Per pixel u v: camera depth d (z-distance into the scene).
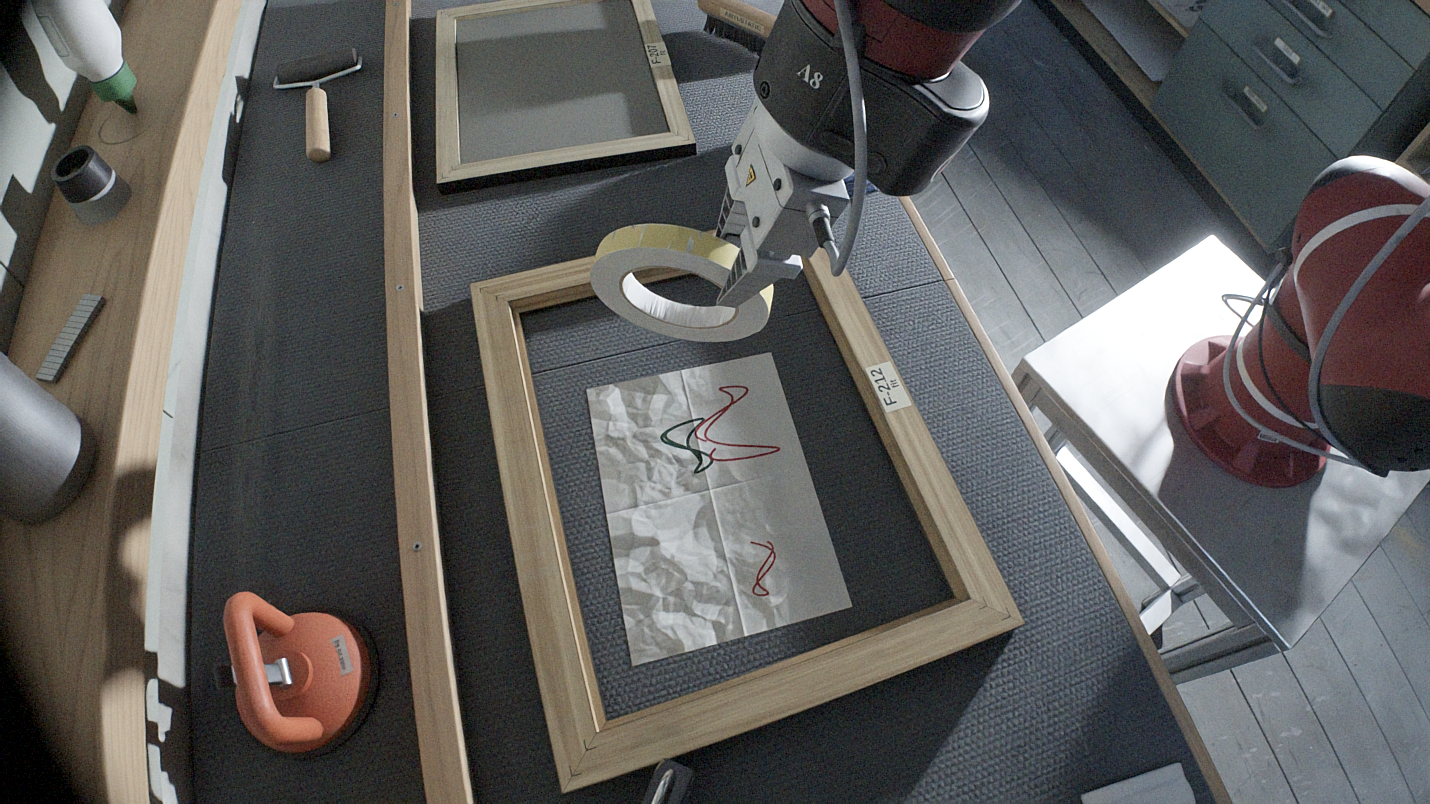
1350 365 0.491
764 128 0.357
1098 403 0.845
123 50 0.535
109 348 0.384
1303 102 1.692
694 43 0.964
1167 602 1.361
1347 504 0.792
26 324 0.388
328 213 0.767
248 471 0.604
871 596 0.587
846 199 0.366
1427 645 1.463
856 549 0.607
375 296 0.712
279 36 0.936
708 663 0.551
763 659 0.555
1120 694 0.555
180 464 0.581
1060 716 0.544
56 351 0.374
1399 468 0.490
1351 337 0.496
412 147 0.815
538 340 0.697
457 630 0.550
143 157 0.468
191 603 0.545
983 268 1.966
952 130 0.314
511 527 0.577
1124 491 0.828
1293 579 0.740
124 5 0.569
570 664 0.525
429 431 0.626
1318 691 1.406
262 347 0.672
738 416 0.667
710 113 0.889
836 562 0.600
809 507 0.624
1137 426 0.832
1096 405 0.843
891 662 0.541
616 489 0.621
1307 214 0.584
